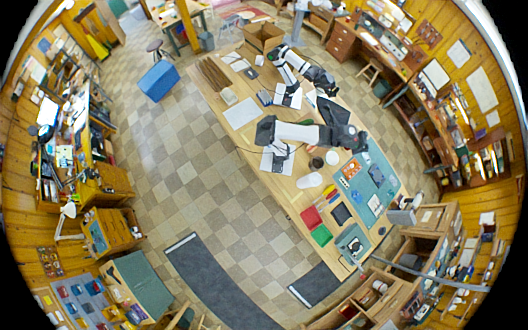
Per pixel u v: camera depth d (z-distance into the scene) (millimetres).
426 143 1757
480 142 745
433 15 679
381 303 836
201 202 1756
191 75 1172
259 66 1203
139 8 2687
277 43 1122
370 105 2206
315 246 849
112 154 1858
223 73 1131
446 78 1099
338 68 2394
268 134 561
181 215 1701
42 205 407
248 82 1153
